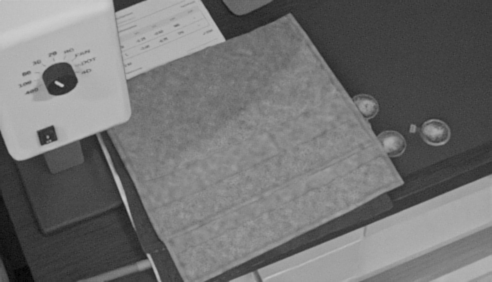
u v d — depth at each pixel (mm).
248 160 1373
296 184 1360
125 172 1354
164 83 1426
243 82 1431
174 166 1370
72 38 1039
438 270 1861
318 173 1367
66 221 1343
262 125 1398
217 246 1326
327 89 1419
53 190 1364
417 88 1446
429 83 1450
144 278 1321
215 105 1414
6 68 1034
